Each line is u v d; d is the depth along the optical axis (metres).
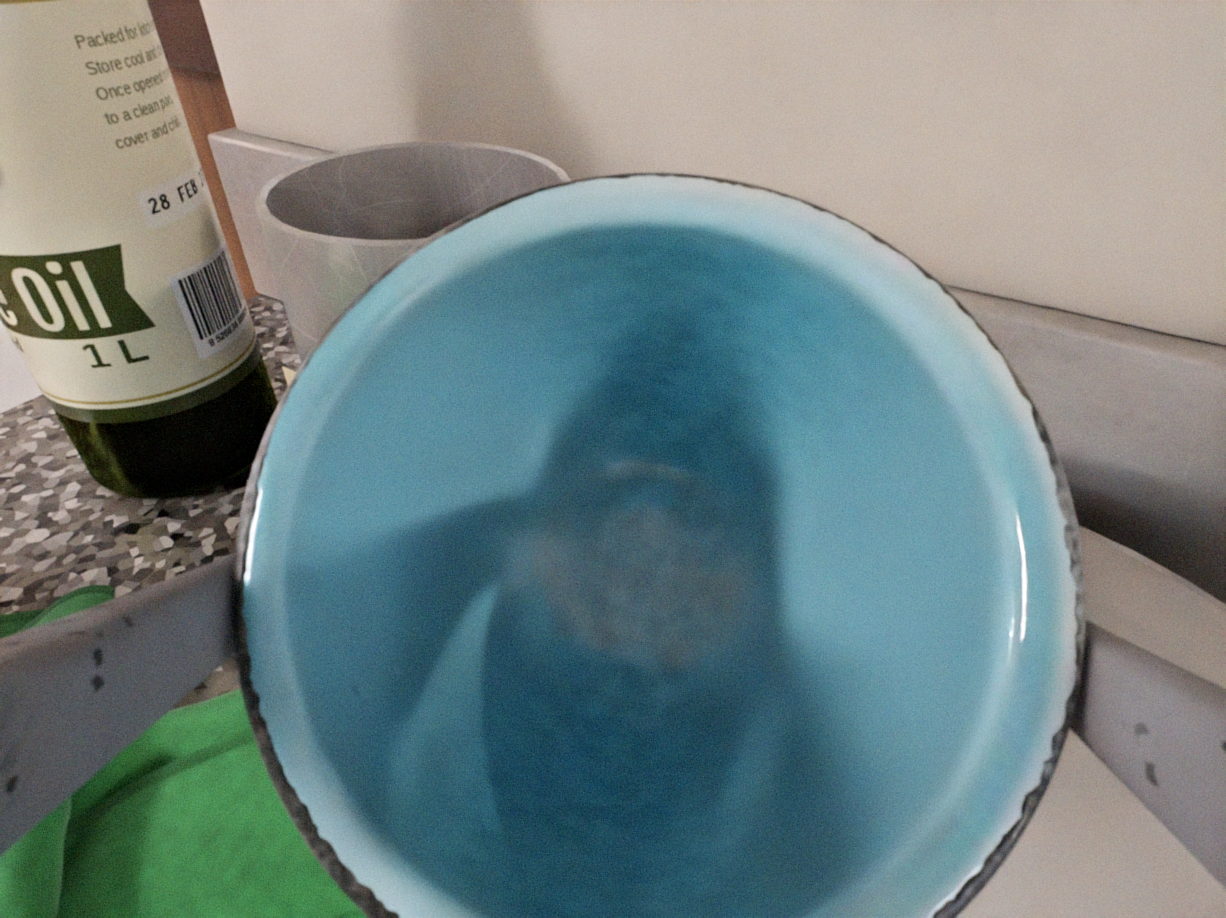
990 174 0.191
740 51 0.205
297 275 0.168
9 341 0.770
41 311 0.204
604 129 0.240
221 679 0.197
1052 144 0.180
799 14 0.193
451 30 0.249
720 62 0.210
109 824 0.158
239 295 0.246
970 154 0.190
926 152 0.195
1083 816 0.150
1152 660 0.067
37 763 0.054
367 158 0.211
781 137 0.212
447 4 0.244
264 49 0.298
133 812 0.159
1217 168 0.167
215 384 0.239
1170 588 0.184
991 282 0.205
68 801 0.156
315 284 0.166
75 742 0.058
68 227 0.192
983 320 0.202
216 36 0.308
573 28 0.227
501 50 0.243
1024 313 0.199
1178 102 0.164
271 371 0.321
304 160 0.307
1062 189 0.184
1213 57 0.157
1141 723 0.063
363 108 0.288
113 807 0.162
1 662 0.054
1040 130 0.180
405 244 0.156
